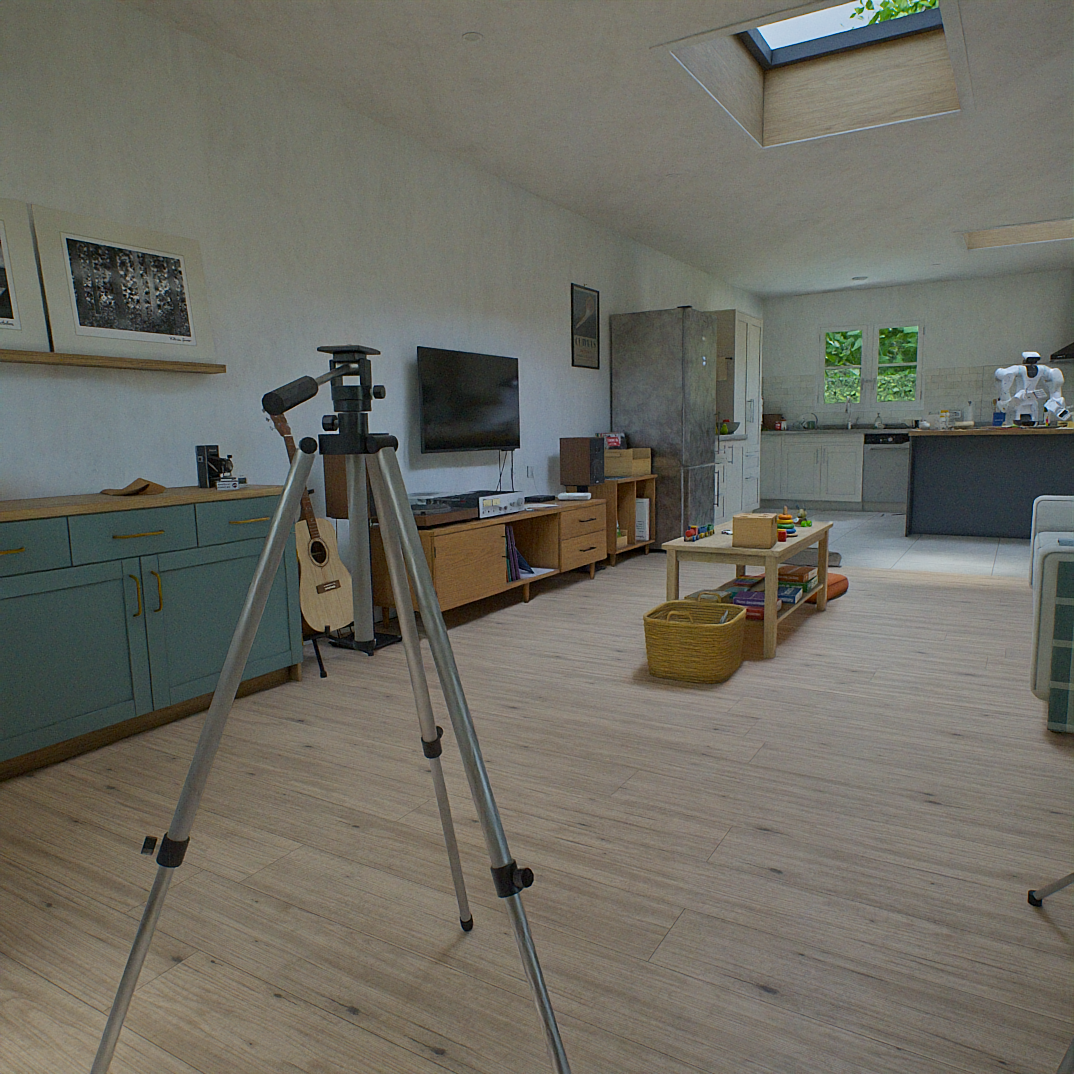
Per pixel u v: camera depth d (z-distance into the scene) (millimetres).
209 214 3218
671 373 6073
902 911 1630
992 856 1829
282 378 3578
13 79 2581
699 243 6781
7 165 2580
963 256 7509
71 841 1973
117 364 2825
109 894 1741
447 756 2448
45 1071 1257
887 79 4110
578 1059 1262
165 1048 1300
